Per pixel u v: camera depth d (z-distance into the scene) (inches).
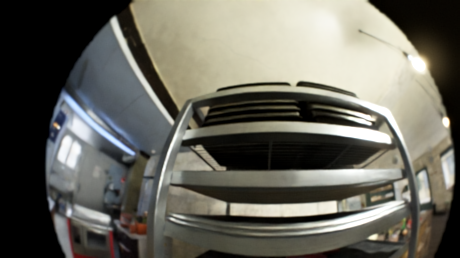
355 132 6.85
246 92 8.41
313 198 12.57
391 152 61.20
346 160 11.54
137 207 61.13
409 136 31.31
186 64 27.41
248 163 14.10
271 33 18.42
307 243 4.88
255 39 20.98
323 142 8.16
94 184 43.06
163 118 40.53
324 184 5.90
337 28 9.41
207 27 15.39
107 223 26.49
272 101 10.76
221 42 21.60
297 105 10.90
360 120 8.77
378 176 5.26
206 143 9.31
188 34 16.16
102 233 18.69
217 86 39.18
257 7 9.64
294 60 26.68
